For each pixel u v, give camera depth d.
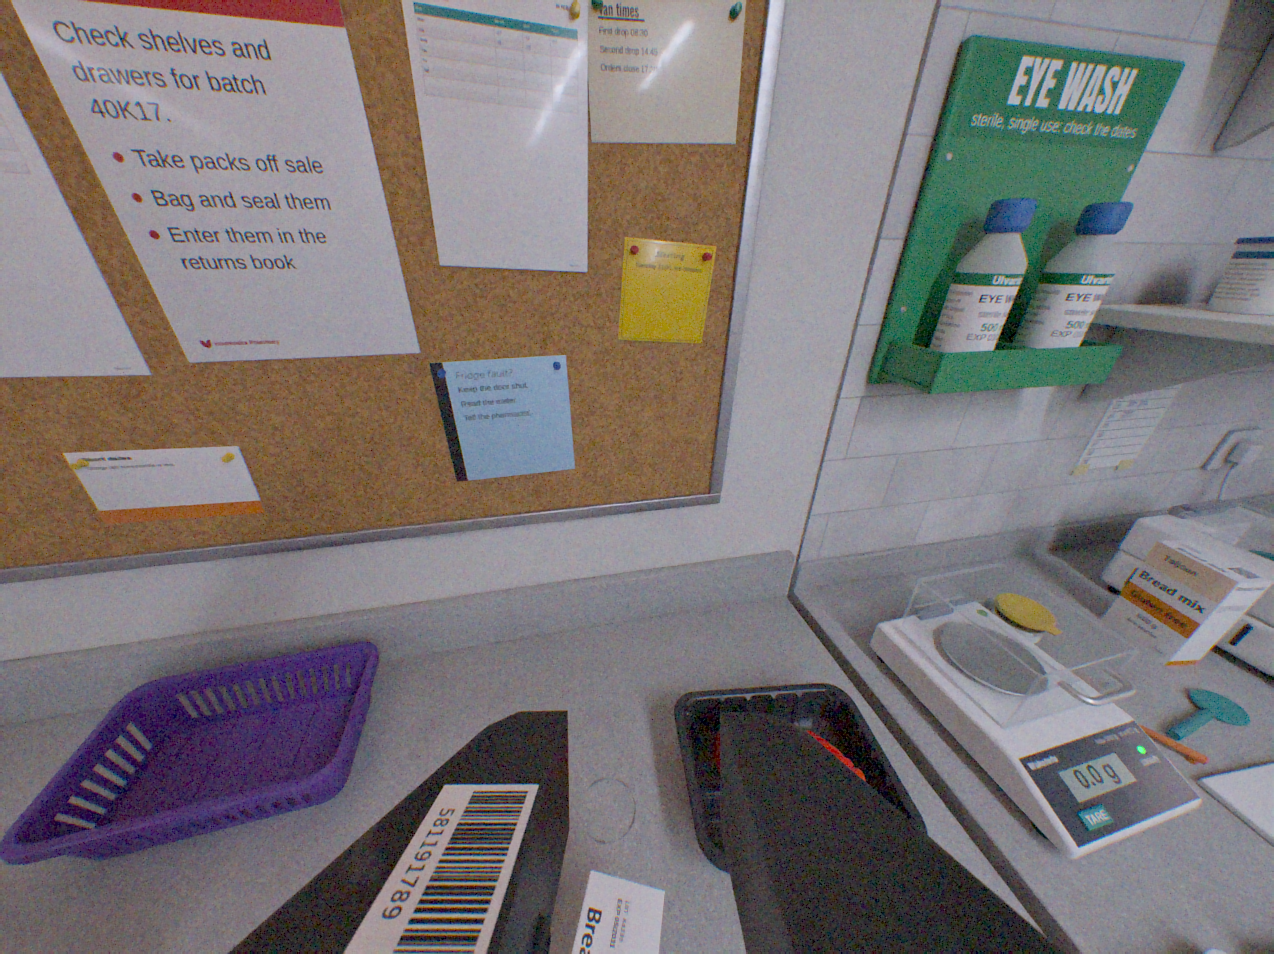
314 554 0.552
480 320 0.459
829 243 0.515
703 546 0.694
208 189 0.366
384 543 0.566
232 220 0.378
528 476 0.556
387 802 0.473
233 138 0.355
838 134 0.463
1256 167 0.589
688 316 0.505
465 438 0.512
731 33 0.395
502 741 0.078
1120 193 0.548
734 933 0.386
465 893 0.051
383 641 0.615
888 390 0.625
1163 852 0.445
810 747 0.076
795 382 0.592
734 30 0.395
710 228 0.468
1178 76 0.496
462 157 0.392
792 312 0.544
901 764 0.515
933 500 0.755
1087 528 0.886
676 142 0.424
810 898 0.050
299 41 0.339
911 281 0.540
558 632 0.684
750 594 0.743
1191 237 0.619
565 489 0.577
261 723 0.547
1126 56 0.475
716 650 0.658
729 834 0.078
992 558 0.862
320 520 0.522
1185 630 0.621
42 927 0.386
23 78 0.319
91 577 0.504
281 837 0.445
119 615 0.532
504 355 0.481
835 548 0.756
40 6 0.305
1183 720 0.561
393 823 0.061
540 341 0.483
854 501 0.713
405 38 0.352
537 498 0.574
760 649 0.661
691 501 0.626
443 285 0.437
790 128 0.451
